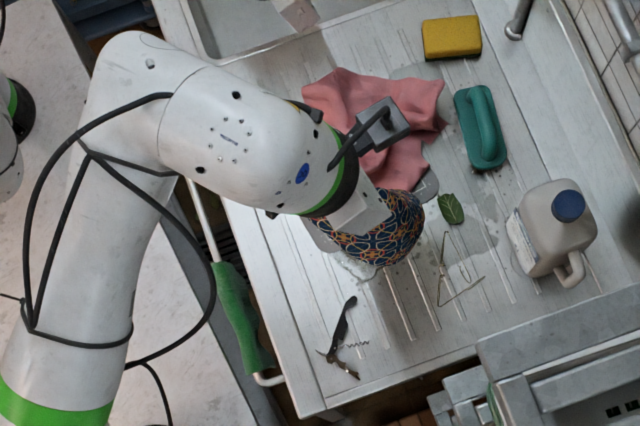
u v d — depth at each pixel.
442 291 1.502
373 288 1.510
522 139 1.550
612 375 0.584
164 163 0.816
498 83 1.575
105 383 0.917
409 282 1.508
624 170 1.334
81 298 0.870
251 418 1.569
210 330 1.606
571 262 1.318
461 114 1.519
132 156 0.816
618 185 1.381
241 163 0.750
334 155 0.841
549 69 1.498
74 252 0.860
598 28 1.293
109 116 0.776
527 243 1.381
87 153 0.812
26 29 1.756
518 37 1.581
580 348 0.589
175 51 0.814
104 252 0.858
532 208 1.309
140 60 0.798
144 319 1.618
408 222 1.242
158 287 1.629
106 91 0.804
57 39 1.747
